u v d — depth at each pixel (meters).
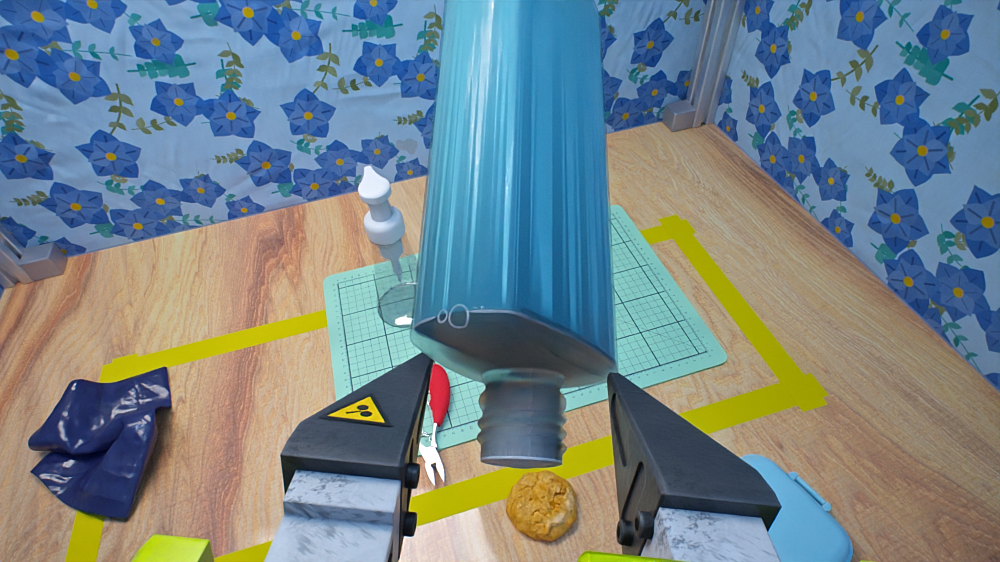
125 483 0.560
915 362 0.621
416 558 0.517
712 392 0.612
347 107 0.790
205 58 0.691
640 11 0.814
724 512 0.119
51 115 0.688
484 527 0.532
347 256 0.796
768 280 0.715
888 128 0.638
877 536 0.504
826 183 0.748
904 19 0.587
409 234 0.819
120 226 0.821
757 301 0.693
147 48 0.665
